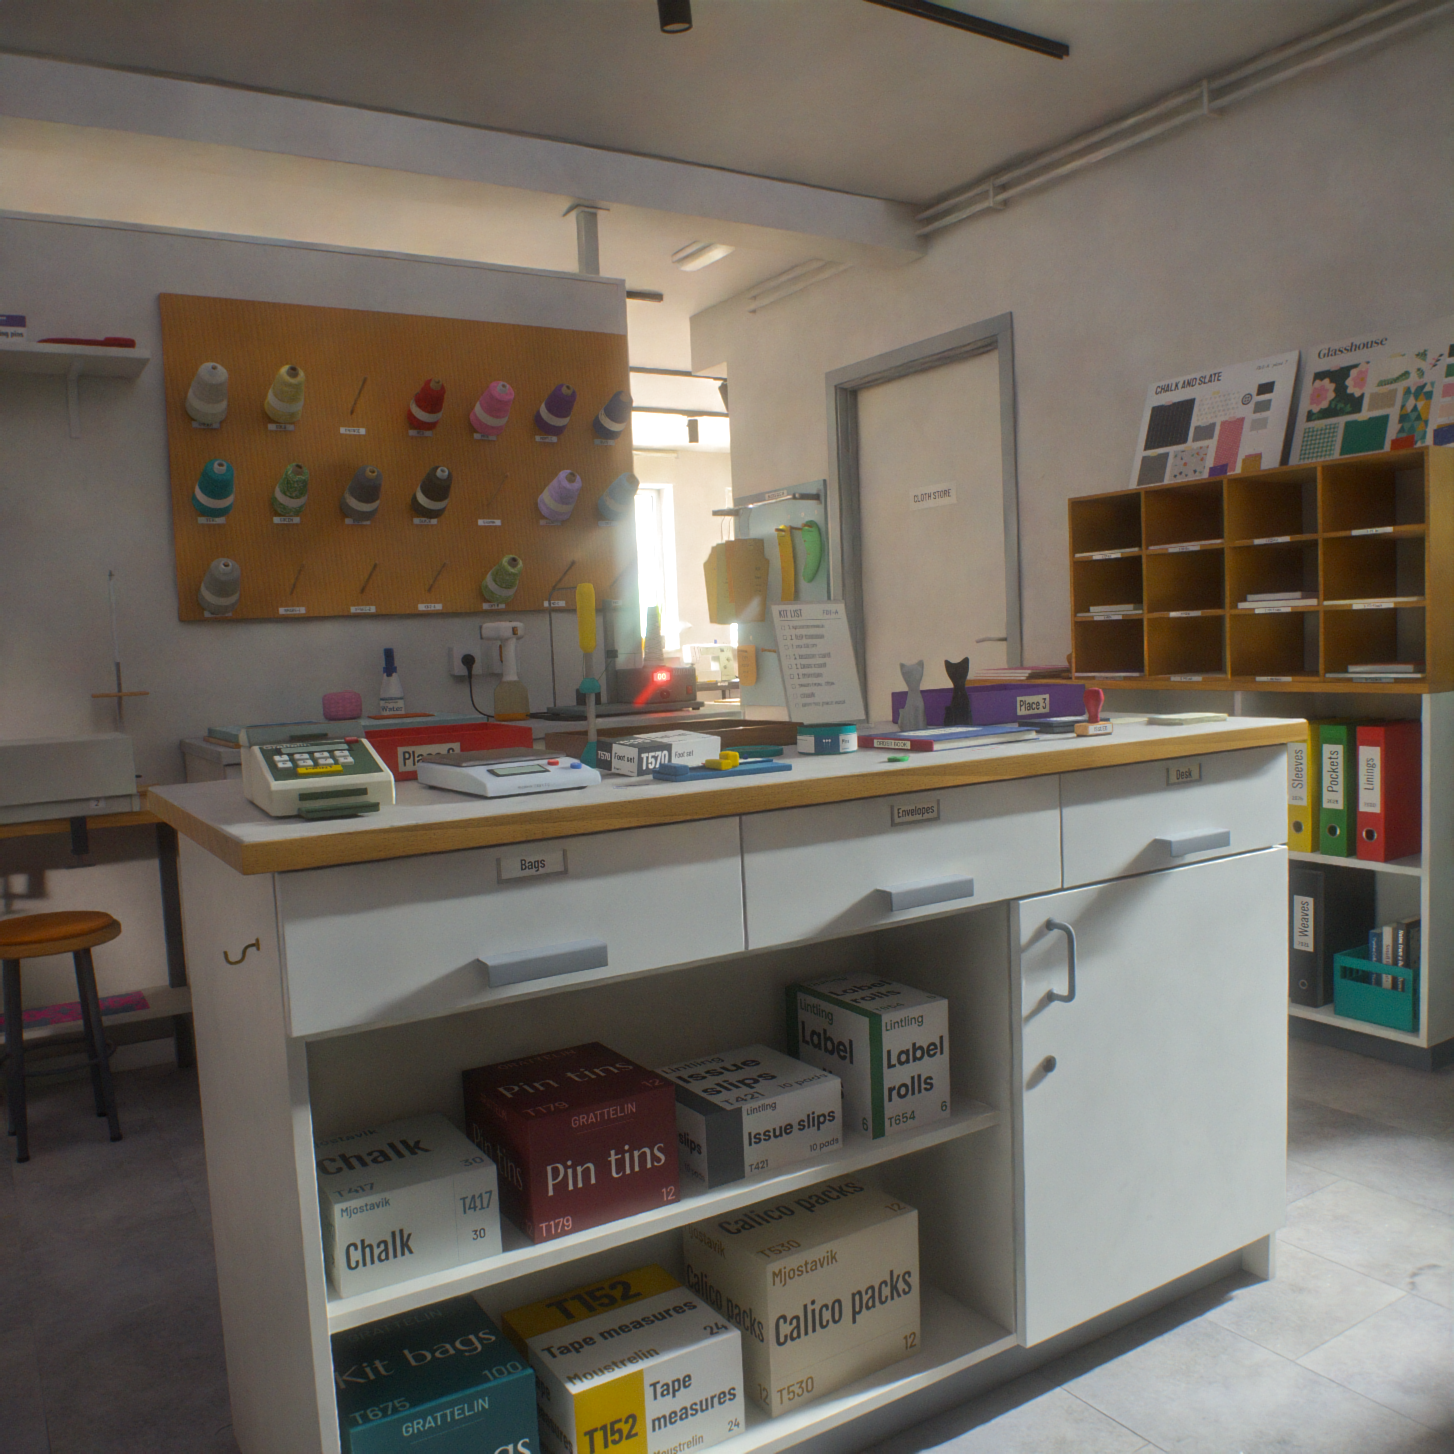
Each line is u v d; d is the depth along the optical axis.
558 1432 1.420
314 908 1.152
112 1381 1.830
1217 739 1.801
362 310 3.489
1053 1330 1.698
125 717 3.244
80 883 3.203
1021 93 3.548
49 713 3.148
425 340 3.587
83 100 3.063
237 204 4.144
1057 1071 1.677
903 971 1.829
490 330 3.688
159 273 3.234
